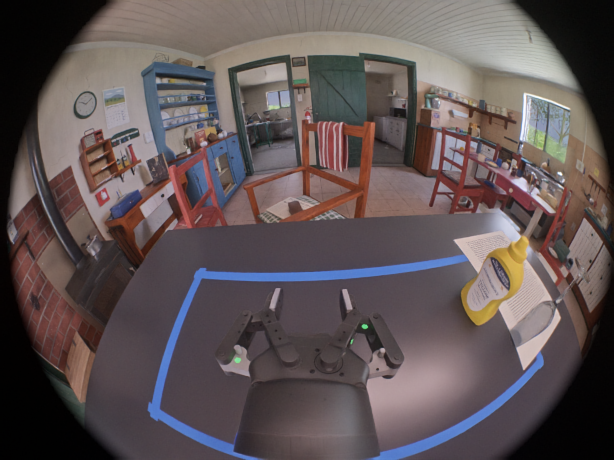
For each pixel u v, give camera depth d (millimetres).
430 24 804
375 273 363
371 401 165
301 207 958
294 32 1580
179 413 122
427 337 229
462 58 1349
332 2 808
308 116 2491
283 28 1407
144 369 168
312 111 2440
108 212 825
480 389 109
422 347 218
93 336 410
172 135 1594
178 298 329
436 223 477
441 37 1008
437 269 343
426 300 289
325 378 84
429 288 309
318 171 1087
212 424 124
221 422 132
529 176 769
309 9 958
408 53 1715
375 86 4784
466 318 231
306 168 1186
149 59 757
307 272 384
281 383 63
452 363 175
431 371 178
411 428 108
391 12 827
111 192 847
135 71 668
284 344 106
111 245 595
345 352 105
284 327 284
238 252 452
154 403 116
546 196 542
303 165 1191
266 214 1054
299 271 389
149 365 180
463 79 1751
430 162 2482
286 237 487
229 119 2532
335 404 51
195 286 361
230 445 98
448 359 184
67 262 346
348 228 496
